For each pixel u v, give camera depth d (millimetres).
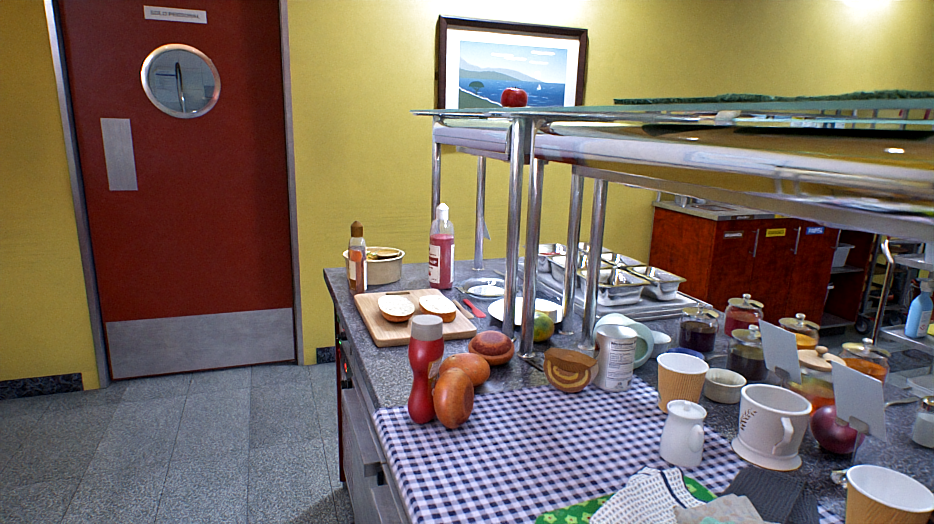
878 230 570
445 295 1693
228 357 3105
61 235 2647
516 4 3120
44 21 2432
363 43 2897
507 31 3131
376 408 1017
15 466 2225
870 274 3880
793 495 775
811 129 589
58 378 2785
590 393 1105
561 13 3222
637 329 1196
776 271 3499
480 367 1094
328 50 2848
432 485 811
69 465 2242
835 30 3936
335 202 3045
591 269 1273
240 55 2769
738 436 927
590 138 943
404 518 1069
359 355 1254
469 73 3115
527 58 3208
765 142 622
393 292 1640
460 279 1868
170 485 2142
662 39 3486
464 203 3301
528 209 1189
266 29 2780
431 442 920
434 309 1422
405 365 1205
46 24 2437
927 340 2344
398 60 2977
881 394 769
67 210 2631
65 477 2168
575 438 945
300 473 2238
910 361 3533
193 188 2841
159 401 2757
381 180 3101
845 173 532
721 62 3676
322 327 3190
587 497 797
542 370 1193
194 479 2181
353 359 1662
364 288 1660
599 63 3379
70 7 2496
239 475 2214
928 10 4192
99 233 2748
